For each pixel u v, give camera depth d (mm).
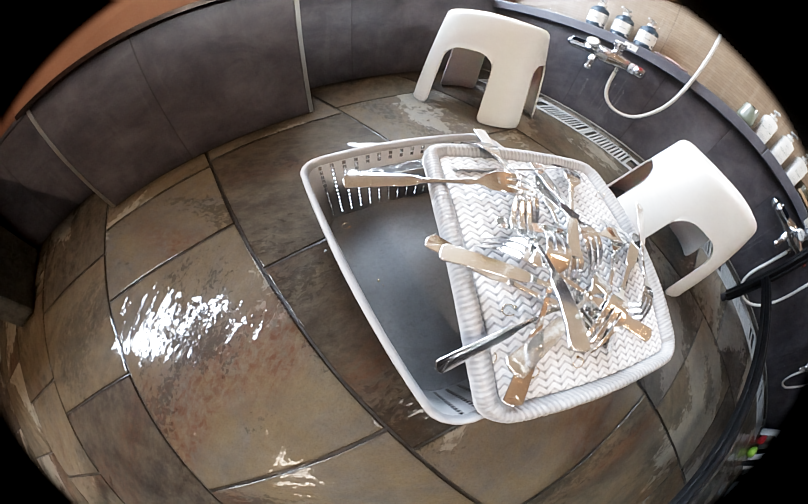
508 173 234
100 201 451
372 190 404
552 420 296
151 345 310
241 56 327
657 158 323
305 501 219
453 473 258
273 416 288
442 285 383
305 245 409
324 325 354
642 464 222
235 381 305
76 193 408
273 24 278
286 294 371
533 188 249
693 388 292
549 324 156
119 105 237
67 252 368
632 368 193
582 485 224
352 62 656
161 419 252
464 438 286
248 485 221
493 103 538
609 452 254
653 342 209
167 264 378
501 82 472
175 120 381
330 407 302
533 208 281
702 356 329
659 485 169
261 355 327
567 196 299
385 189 414
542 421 296
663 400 291
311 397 306
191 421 262
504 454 272
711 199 216
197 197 450
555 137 625
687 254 447
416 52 709
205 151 519
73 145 212
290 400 301
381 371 329
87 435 172
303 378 317
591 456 255
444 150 306
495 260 188
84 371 251
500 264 187
